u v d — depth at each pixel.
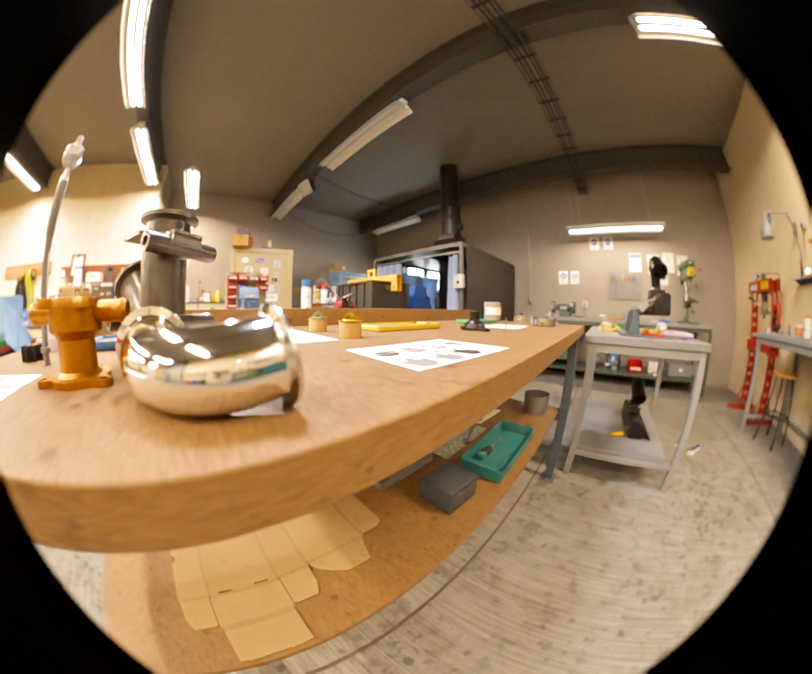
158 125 1.443
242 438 0.093
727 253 1.270
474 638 0.303
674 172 1.721
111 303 0.115
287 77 1.539
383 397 0.162
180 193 3.286
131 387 0.080
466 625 0.361
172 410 0.086
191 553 0.249
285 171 3.524
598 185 2.801
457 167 3.561
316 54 1.311
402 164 3.571
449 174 3.486
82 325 0.087
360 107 2.180
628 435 1.014
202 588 0.179
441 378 0.210
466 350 0.352
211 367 0.092
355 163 3.510
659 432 1.177
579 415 1.089
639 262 2.508
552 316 3.323
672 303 2.144
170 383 0.081
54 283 1.123
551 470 1.080
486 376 0.213
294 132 2.524
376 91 1.921
